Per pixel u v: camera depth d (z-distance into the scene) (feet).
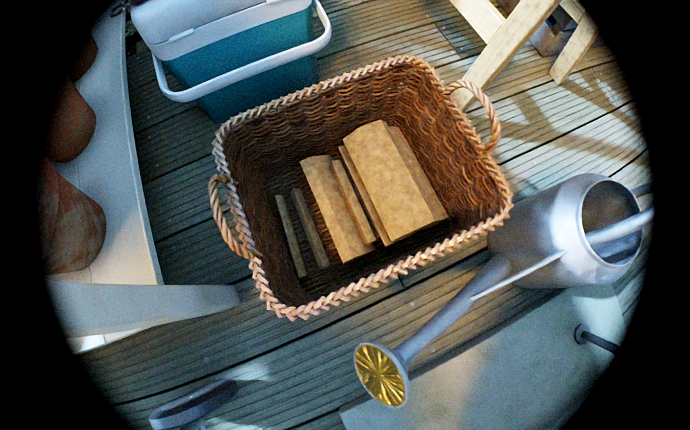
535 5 1.118
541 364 1.439
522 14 1.197
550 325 1.500
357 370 0.889
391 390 0.778
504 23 1.302
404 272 1.085
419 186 1.533
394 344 1.598
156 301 0.905
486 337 1.513
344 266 1.695
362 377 0.874
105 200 1.246
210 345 1.599
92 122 1.338
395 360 0.753
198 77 1.528
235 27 1.339
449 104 1.296
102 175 1.284
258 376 1.551
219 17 1.251
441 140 1.505
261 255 1.144
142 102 2.107
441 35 2.252
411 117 1.746
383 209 1.503
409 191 1.485
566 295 1.545
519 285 1.621
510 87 2.106
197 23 1.226
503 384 1.418
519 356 1.458
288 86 1.947
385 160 1.534
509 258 1.515
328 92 1.382
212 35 1.321
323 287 1.673
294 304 1.190
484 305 1.652
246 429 1.463
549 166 1.908
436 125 1.471
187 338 1.607
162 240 1.820
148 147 1.987
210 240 1.777
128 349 1.579
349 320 1.639
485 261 1.735
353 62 2.166
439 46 2.215
